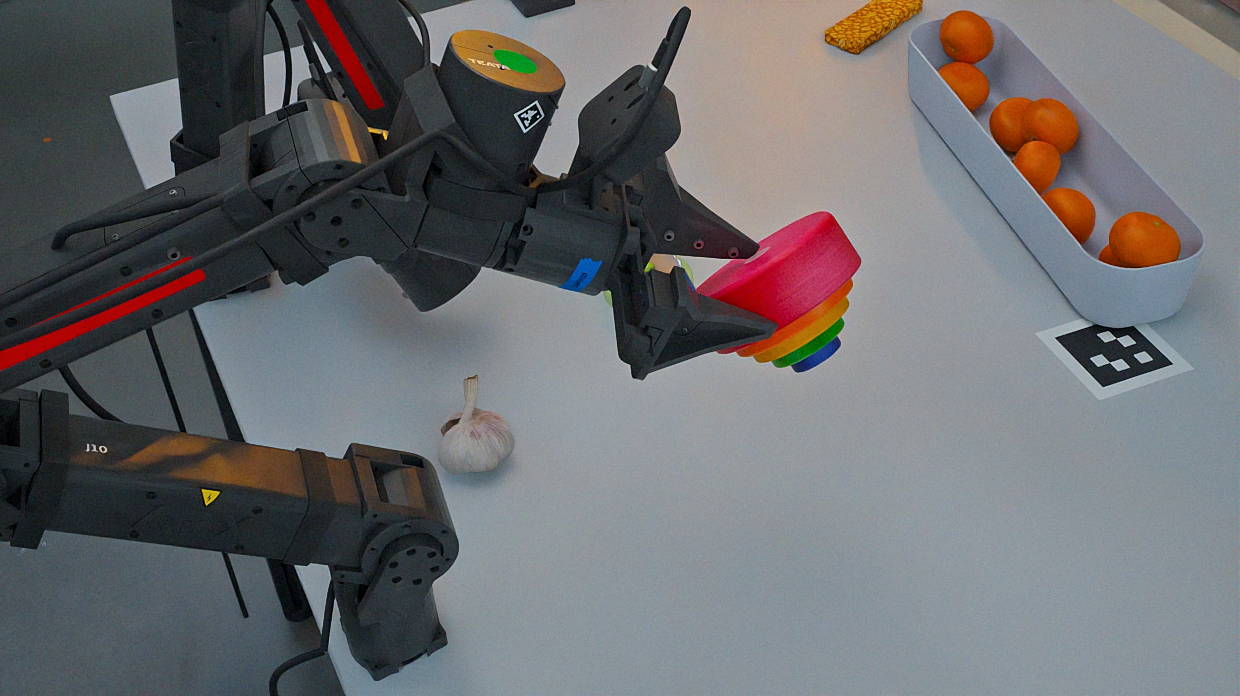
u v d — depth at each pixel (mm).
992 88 1441
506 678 950
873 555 1011
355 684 953
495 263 778
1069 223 1212
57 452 777
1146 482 1048
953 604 976
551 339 1200
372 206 722
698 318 775
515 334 1207
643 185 843
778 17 1579
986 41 1387
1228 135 1367
